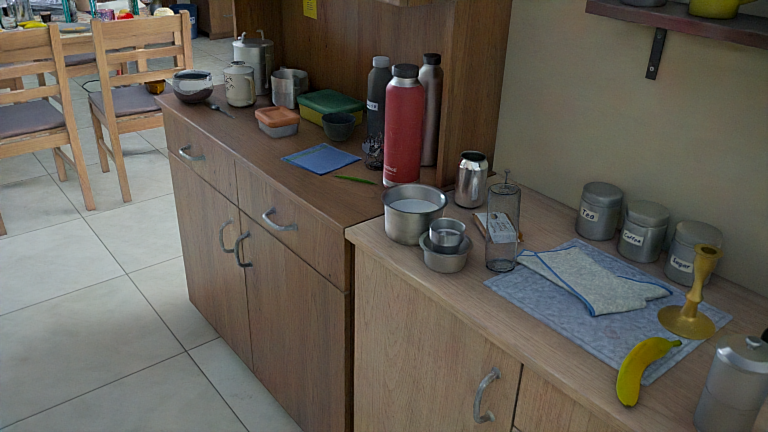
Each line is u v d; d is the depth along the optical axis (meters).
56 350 2.223
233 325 2.062
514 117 1.477
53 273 2.635
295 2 2.051
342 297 1.425
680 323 1.032
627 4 1.071
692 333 1.017
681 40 1.125
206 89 1.932
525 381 1.019
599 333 1.021
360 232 1.291
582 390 0.913
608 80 1.260
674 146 1.190
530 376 1.007
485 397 1.114
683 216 1.215
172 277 2.632
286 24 2.132
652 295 1.096
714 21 0.965
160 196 3.266
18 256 2.740
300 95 1.856
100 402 2.015
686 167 1.183
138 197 3.250
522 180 1.512
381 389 1.402
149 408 1.999
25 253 2.762
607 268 1.191
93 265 2.695
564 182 1.416
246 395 2.059
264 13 2.101
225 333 2.149
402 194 1.315
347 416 1.600
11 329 2.316
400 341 1.283
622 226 1.232
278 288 1.692
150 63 5.410
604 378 0.936
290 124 1.716
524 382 1.022
